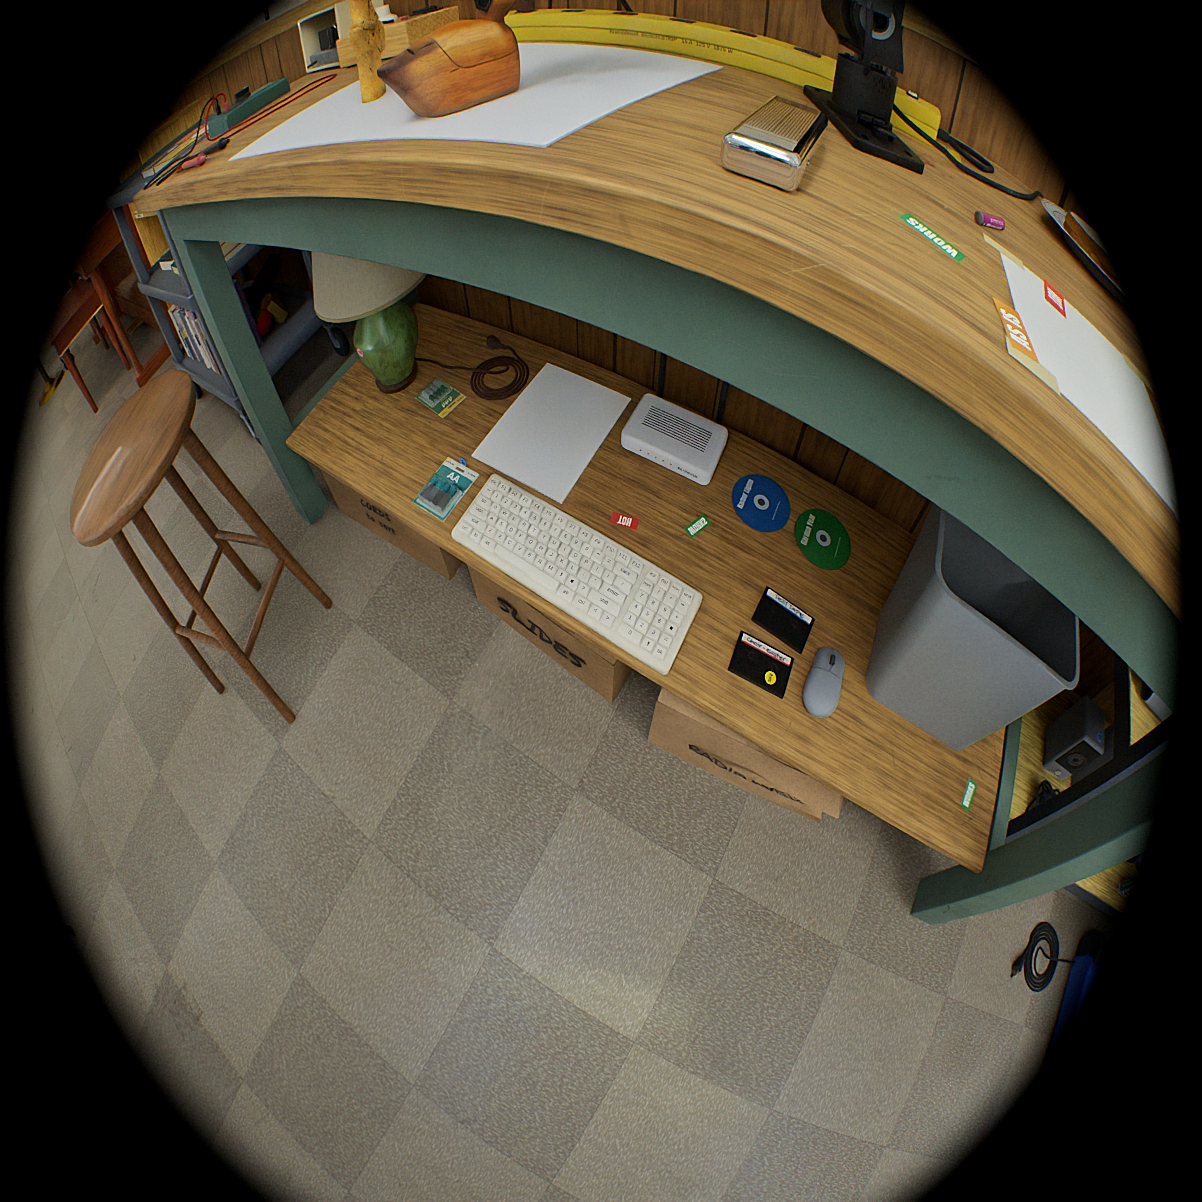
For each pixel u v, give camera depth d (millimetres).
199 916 844
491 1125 717
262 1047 736
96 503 551
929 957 811
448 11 570
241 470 1403
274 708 1072
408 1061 766
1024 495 257
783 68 429
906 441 298
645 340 370
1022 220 329
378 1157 662
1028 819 726
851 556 931
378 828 967
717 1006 818
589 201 267
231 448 1453
